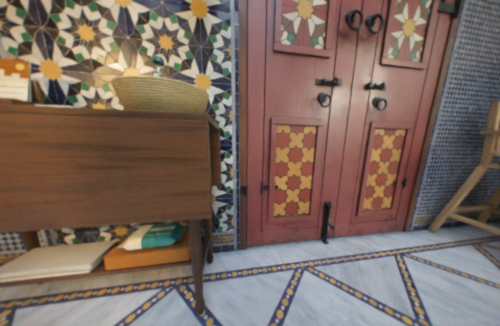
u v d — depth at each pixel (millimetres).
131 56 597
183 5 594
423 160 953
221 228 805
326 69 748
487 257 824
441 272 723
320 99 731
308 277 685
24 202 337
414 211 1027
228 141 724
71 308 544
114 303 563
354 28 692
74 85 583
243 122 718
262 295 601
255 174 788
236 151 740
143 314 529
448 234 1032
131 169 362
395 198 970
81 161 341
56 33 546
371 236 996
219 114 694
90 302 566
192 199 401
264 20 659
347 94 791
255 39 668
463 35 833
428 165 970
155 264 533
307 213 889
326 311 547
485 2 818
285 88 731
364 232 996
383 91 825
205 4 606
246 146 744
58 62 562
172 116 377
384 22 753
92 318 515
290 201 854
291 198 851
